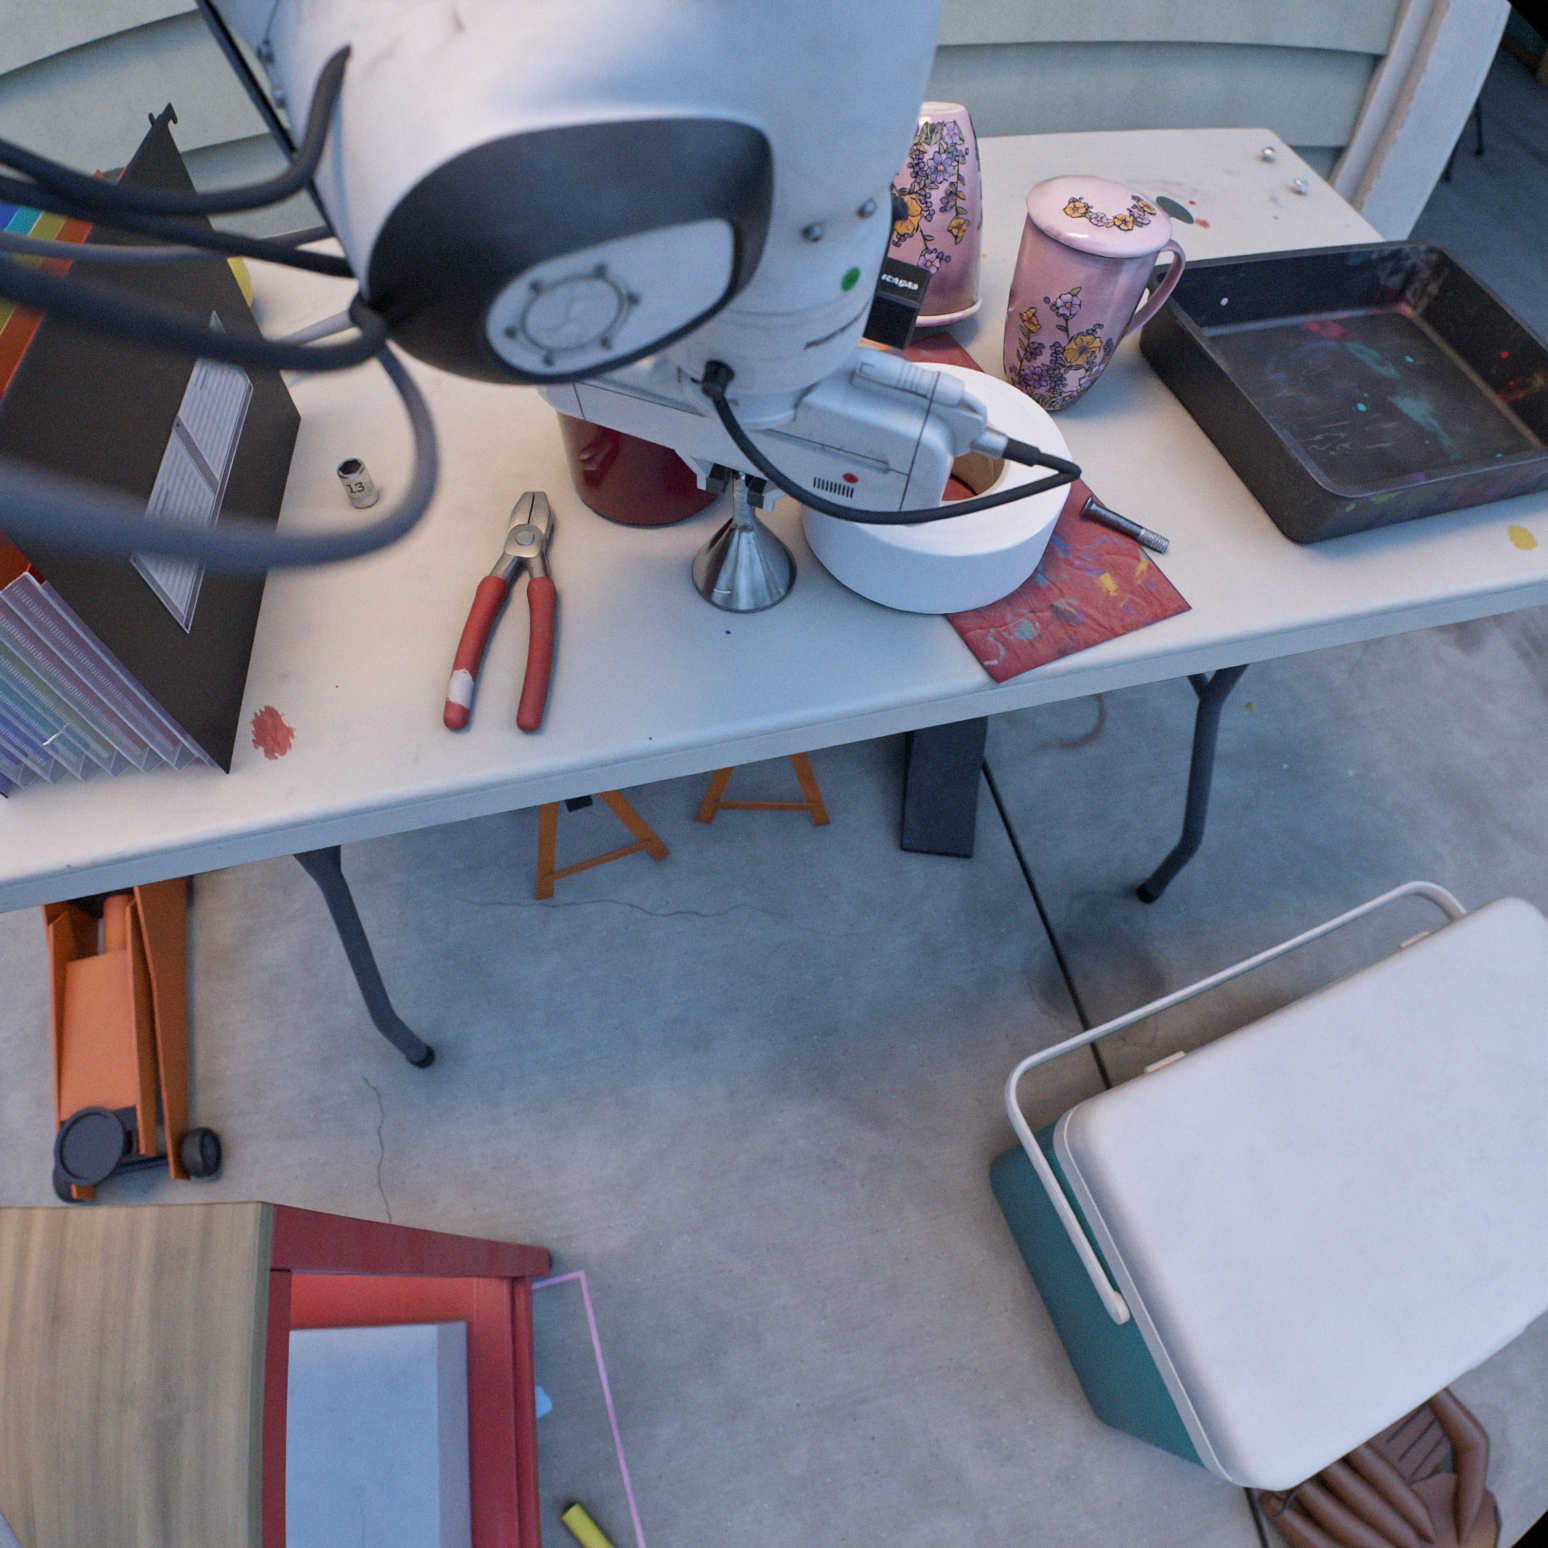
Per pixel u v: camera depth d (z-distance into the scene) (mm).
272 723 514
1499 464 535
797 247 276
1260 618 548
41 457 351
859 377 374
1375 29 826
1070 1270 881
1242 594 557
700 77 206
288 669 532
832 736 541
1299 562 570
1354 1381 646
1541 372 609
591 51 195
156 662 434
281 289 718
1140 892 1238
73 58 634
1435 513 585
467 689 511
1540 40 2735
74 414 375
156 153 442
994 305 696
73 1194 1002
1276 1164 729
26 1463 348
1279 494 569
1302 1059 771
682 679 527
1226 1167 729
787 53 206
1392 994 796
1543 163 2392
